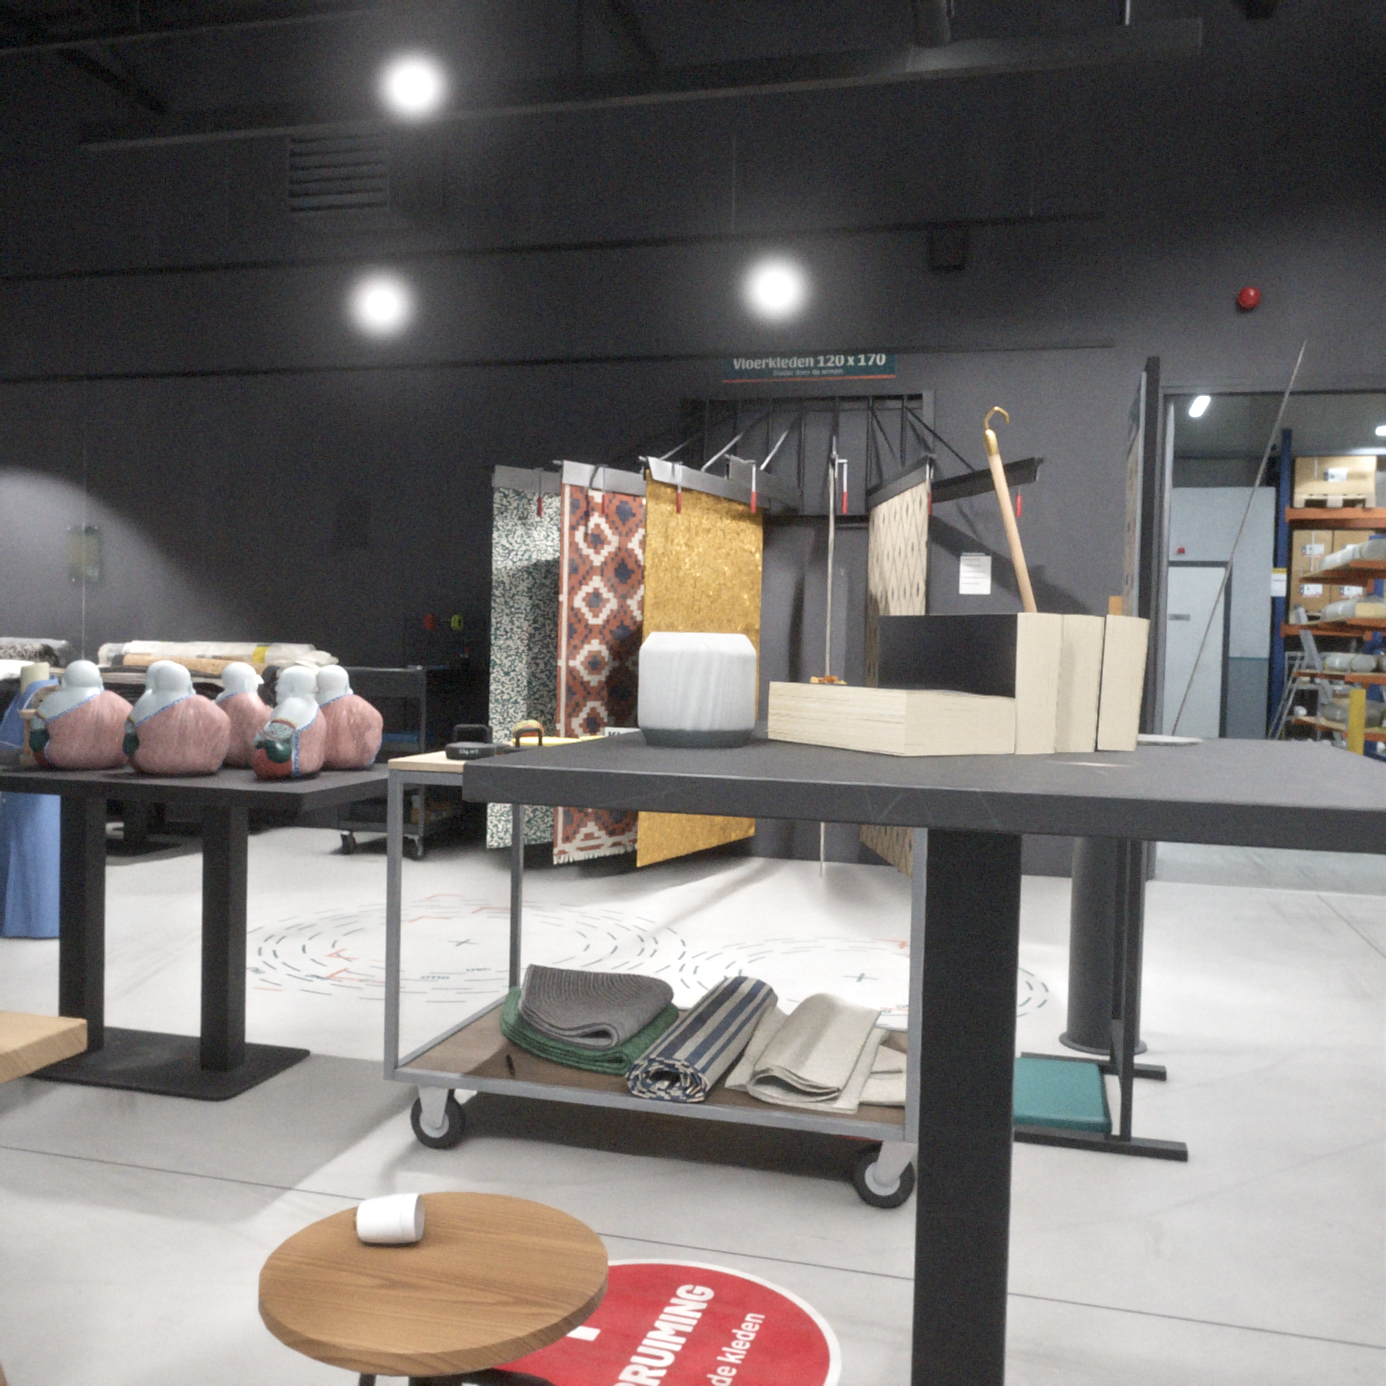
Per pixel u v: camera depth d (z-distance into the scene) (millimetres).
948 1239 1023
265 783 3042
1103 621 1052
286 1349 2053
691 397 6890
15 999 3963
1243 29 6283
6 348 8141
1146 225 6419
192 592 7849
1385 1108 3291
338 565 7595
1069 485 6544
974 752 983
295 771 3137
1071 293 6517
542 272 7226
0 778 3083
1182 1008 4185
